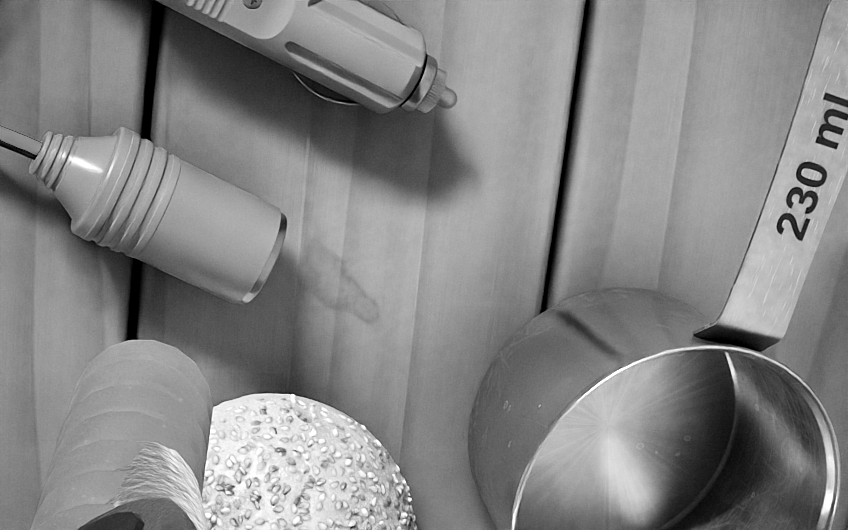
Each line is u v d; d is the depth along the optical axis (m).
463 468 0.413
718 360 0.419
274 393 0.394
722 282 0.414
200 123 0.369
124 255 0.375
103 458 0.138
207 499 0.366
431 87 0.362
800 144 0.350
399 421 0.404
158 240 0.350
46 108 0.359
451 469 0.412
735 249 0.412
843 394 0.434
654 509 0.428
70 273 0.372
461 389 0.406
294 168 0.378
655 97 0.394
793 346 0.425
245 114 0.371
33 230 0.367
